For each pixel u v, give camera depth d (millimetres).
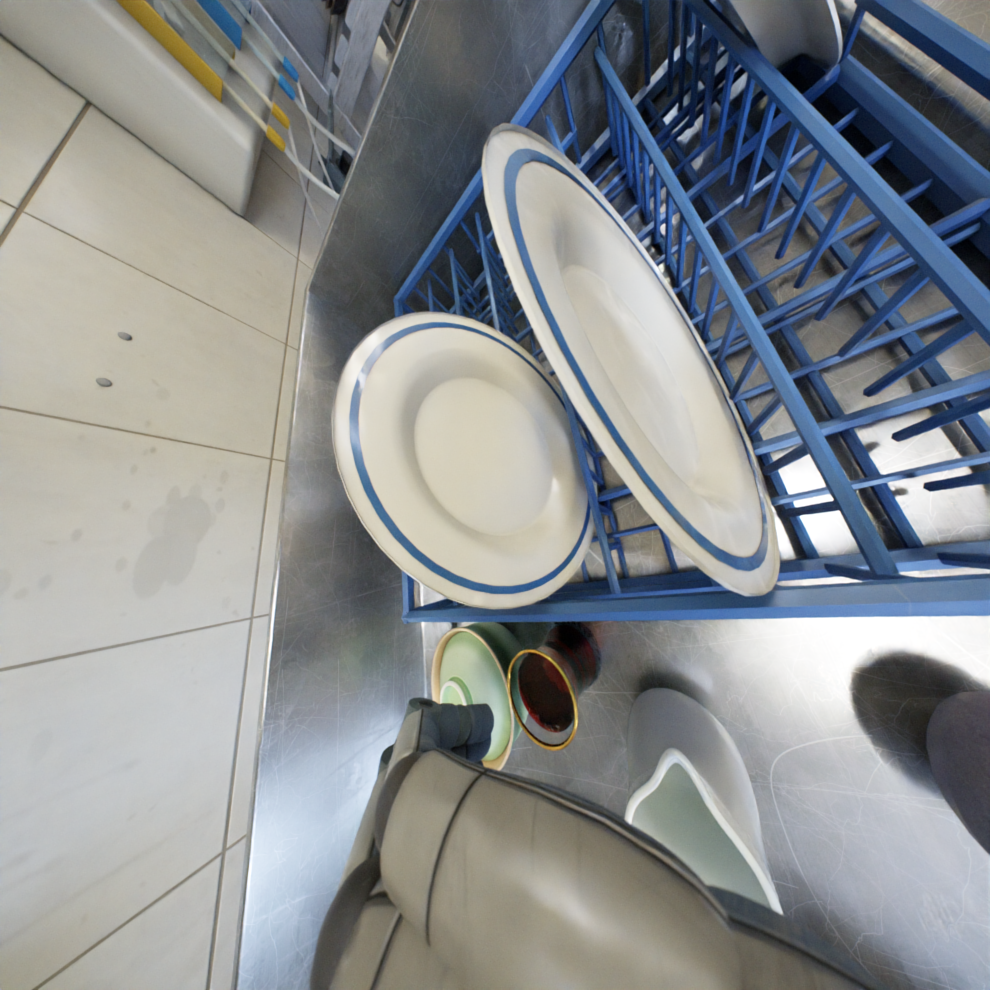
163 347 269
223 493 279
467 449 180
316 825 240
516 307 351
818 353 163
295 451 311
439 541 133
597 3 204
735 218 200
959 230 129
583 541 197
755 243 190
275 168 440
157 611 223
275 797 223
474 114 259
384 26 858
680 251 184
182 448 262
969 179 126
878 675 134
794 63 180
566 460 225
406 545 122
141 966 178
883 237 111
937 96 138
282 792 227
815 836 140
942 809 118
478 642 233
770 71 138
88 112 267
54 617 185
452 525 145
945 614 78
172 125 288
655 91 250
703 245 149
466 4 206
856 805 133
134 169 286
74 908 166
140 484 234
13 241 211
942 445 130
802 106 127
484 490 177
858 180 113
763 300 178
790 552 160
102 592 204
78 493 206
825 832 138
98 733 188
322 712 266
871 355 149
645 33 221
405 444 145
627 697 208
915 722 125
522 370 224
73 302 228
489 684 211
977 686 117
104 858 178
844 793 136
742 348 188
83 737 183
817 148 124
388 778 53
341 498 343
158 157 307
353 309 420
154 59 253
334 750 266
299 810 233
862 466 141
